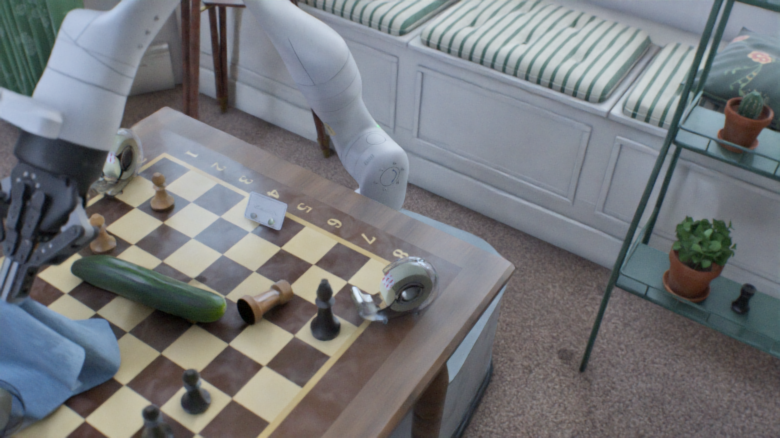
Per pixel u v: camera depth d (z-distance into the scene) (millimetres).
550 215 1964
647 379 1691
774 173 1343
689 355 1748
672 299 1493
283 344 824
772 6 1229
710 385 1686
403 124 2097
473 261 934
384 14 1944
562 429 1584
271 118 2379
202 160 1067
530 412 1613
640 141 1719
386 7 1969
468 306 877
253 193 974
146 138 1102
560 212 1956
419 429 1105
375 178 1234
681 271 1441
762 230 1669
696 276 1427
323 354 816
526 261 1964
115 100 668
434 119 2025
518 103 1841
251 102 2392
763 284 1740
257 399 769
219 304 824
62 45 647
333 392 779
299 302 871
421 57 1938
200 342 821
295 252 933
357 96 1146
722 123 1467
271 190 1022
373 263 924
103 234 910
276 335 833
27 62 2048
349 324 849
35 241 674
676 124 1397
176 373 789
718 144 1413
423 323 855
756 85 1557
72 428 736
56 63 648
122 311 851
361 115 1233
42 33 1966
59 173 652
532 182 1954
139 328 833
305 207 998
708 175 1671
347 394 778
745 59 1610
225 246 936
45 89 648
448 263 929
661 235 1822
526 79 1793
